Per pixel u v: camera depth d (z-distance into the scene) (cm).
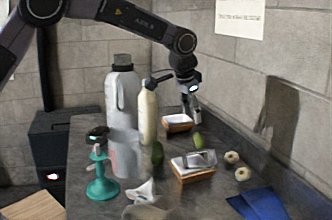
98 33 173.9
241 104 85.0
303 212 55.8
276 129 68.7
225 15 87.8
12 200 169.5
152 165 80.6
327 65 49.0
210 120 104.6
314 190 52.9
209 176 73.5
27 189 186.7
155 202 55.5
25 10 29.9
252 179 73.3
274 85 67.9
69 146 90.0
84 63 177.8
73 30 166.8
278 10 61.8
